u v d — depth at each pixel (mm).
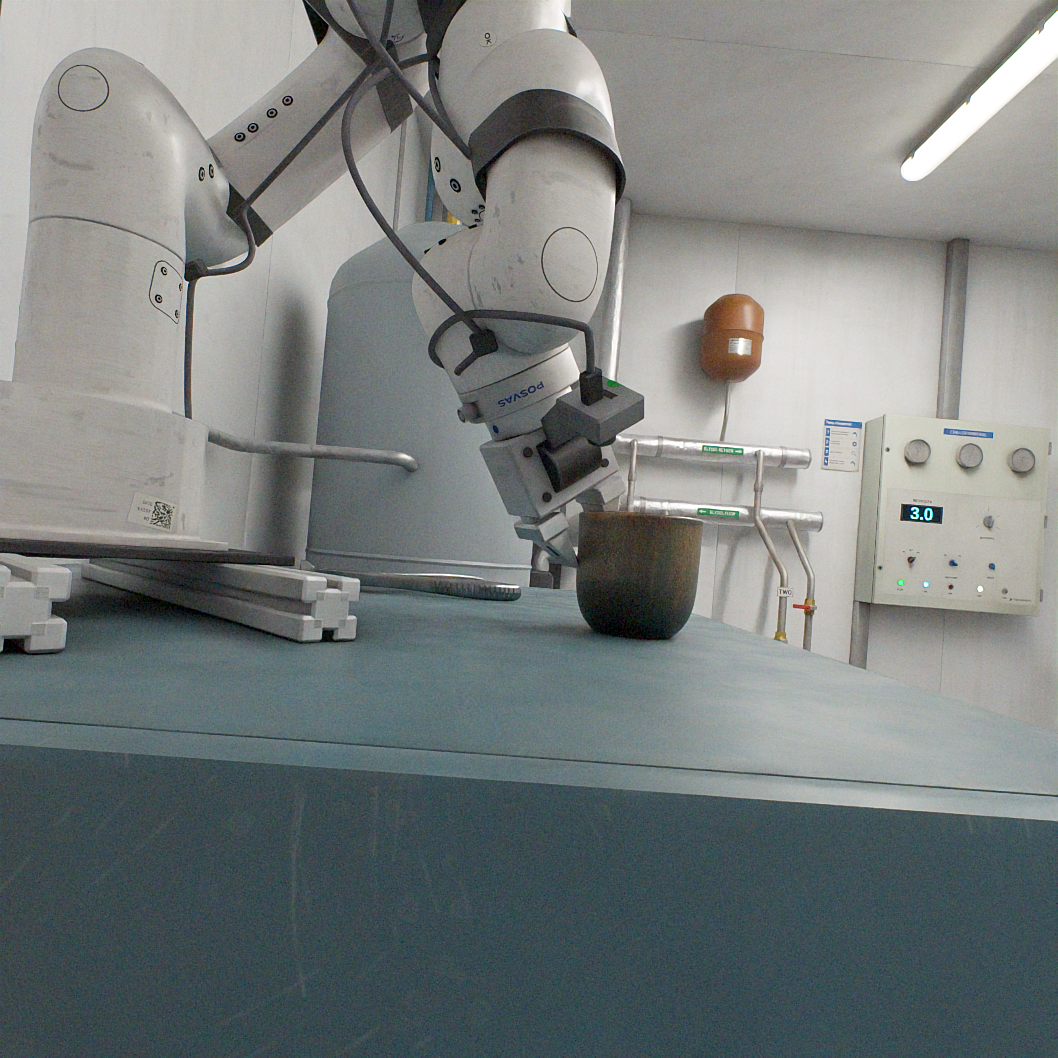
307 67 516
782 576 2847
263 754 154
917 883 153
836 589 3437
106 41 826
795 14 2156
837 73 2394
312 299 1680
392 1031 149
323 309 1776
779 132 2738
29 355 371
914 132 2672
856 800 156
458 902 150
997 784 178
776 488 3443
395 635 367
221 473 1244
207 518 1202
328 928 149
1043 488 3274
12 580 240
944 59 2291
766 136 2770
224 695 203
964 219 3271
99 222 375
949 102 2492
